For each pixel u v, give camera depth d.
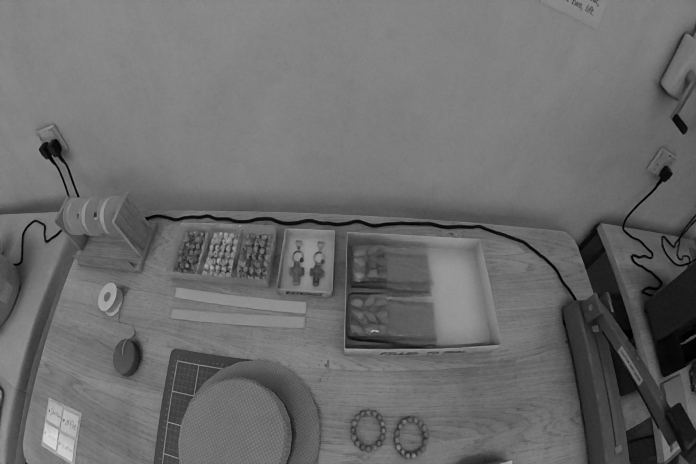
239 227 0.588
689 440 0.148
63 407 0.353
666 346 0.373
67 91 0.370
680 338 0.405
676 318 0.352
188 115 0.464
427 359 0.461
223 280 0.525
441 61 0.385
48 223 0.584
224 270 0.521
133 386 0.405
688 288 0.322
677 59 0.224
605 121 0.396
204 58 0.382
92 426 0.352
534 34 0.319
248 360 0.449
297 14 0.341
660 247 0.580
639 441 0.373
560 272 0.550
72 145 0.478
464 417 0.409
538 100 0.404
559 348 0.460
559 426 0.383
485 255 0.569
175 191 0.625
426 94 0.433
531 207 0.621
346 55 0.390
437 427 0.403
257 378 0.432
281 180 0.600
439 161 0.542
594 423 0.344
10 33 0.224
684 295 0.333
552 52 0.332
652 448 0.326
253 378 0.431
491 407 0.414
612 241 0.580
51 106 0.383
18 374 0.356
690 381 0.346
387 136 0.505
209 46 0.368
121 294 0.492
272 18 0.344
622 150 0.435
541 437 0.378
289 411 0.396
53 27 0.263
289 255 0.553
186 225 0.589
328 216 0.608
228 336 0.470
